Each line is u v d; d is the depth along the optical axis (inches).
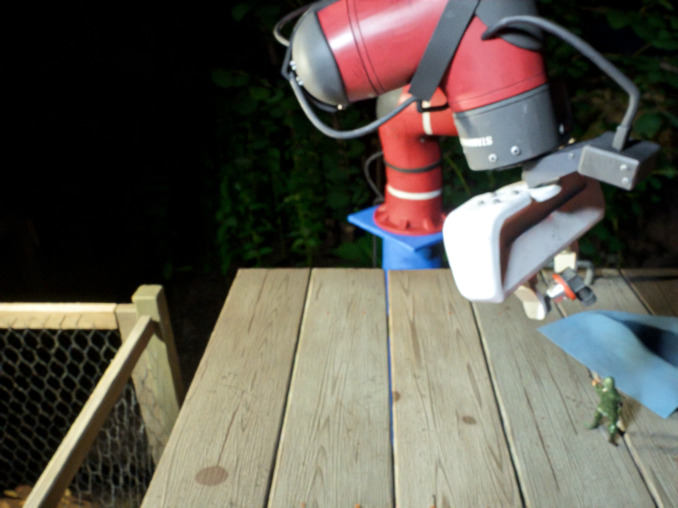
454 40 17.66
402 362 33.95
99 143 109.04
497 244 17.75
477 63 17.83
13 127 144.30
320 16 19.22
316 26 18.74
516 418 29.72
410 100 19.41
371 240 110.93
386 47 18.19
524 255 19.02
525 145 18.38
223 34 128.52
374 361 34.09
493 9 17.17
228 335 36.76
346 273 43.15
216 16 136.89
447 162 120.48
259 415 30.44
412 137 50.59
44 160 115.19
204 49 206.42
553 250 20.11
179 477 27.05
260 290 41.41
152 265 123.24
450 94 19.04
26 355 97.18
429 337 35.99
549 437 28.54
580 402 30.62
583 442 28.21
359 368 33.57
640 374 31.99
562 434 28.69
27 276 98.08
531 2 17.61
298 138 119.73
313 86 19.34
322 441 28.74
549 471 26.74
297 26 20.22
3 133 120.85
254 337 36.49
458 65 18.12
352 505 25.44
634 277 41.50
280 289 41.44
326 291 41.00
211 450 28.43
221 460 27.86
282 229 137.01
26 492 50.07
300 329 37.76
